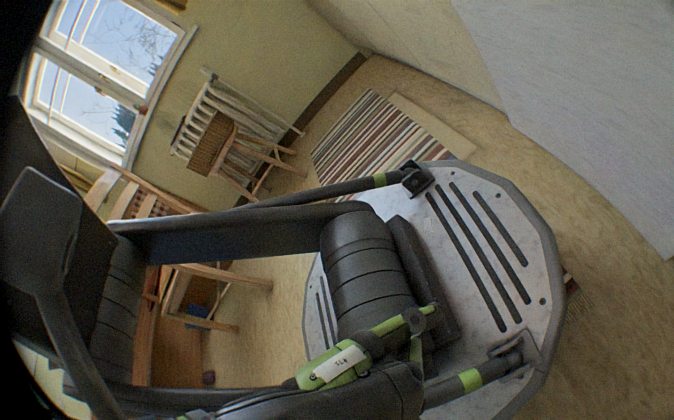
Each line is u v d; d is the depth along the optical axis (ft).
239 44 3.687
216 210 5.859
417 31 1.715
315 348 1.508
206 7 2.944
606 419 0.762
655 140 0.481
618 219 1.216
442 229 1.261
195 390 0.578
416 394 0.342
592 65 0.562
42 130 2.304
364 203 1.368
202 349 5.144
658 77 0.325
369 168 3.198
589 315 1.164
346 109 4.338
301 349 2.781
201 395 0.567
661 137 0.444
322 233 1.281
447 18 1.202
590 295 1.208
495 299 0.951
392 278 1.027
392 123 3.254
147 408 0.459
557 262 0.837
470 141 2.345
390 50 2.853
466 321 0.995
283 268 3.706
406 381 0.348
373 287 0.977
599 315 1.115
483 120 2.323
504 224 1.049
